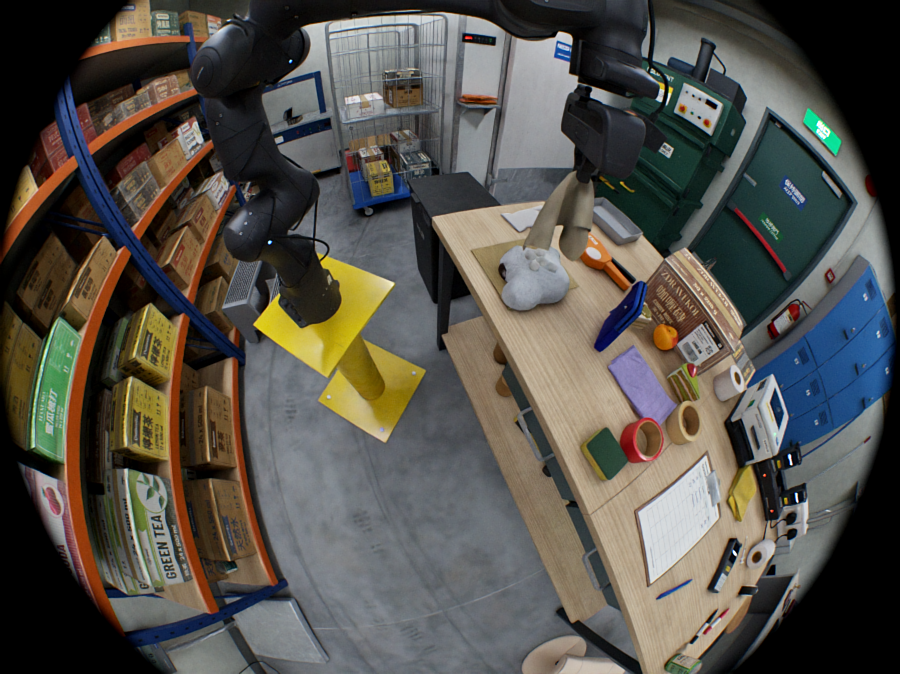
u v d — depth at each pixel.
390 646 0.572
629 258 0.764
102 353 0.456
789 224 0.675
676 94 0.895
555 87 1.378
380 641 0.587
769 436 0.265
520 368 0.536
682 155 1.162
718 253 1.560
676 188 1.340
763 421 0.295
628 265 0.743
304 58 0.236
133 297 0.731
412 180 1.271
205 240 1.125
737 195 1.131
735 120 0.638
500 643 0.595
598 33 0.121
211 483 0.683
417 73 1.371
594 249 0.711
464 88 1.345
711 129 0.788
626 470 0.410
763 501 0.245
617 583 0.269
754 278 1.210
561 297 0.612
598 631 0.547
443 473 1.144
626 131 0.170
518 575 0.844
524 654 0.529
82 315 0.229
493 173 2.025
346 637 0.573
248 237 0.367
